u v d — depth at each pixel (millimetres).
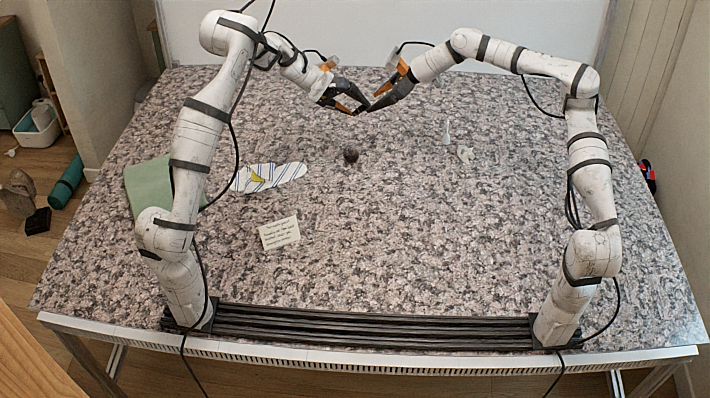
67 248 1307
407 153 1624
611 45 1939
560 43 1886
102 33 2387
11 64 2728
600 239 879
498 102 1856
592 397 1708
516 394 1747
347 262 1297
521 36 1886
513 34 1884
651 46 1903
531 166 1582
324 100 1431
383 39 1950
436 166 1577
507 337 1118
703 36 1684
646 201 1462
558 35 1862
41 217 2338
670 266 1261
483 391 1764
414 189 1500
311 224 1394
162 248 899
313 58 2029
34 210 2198
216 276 1257
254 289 1230
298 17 1904
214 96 915
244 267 1280
